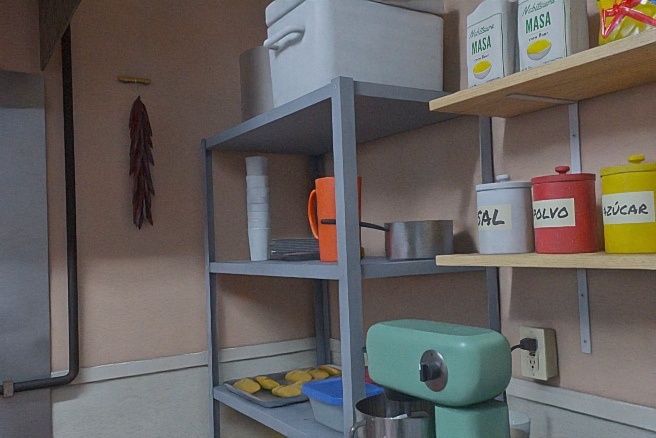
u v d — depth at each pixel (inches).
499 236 52.33
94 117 76.52
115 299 76.71
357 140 78.78
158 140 80.50
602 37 44.90
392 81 60.45
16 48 72.46
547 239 47.84
